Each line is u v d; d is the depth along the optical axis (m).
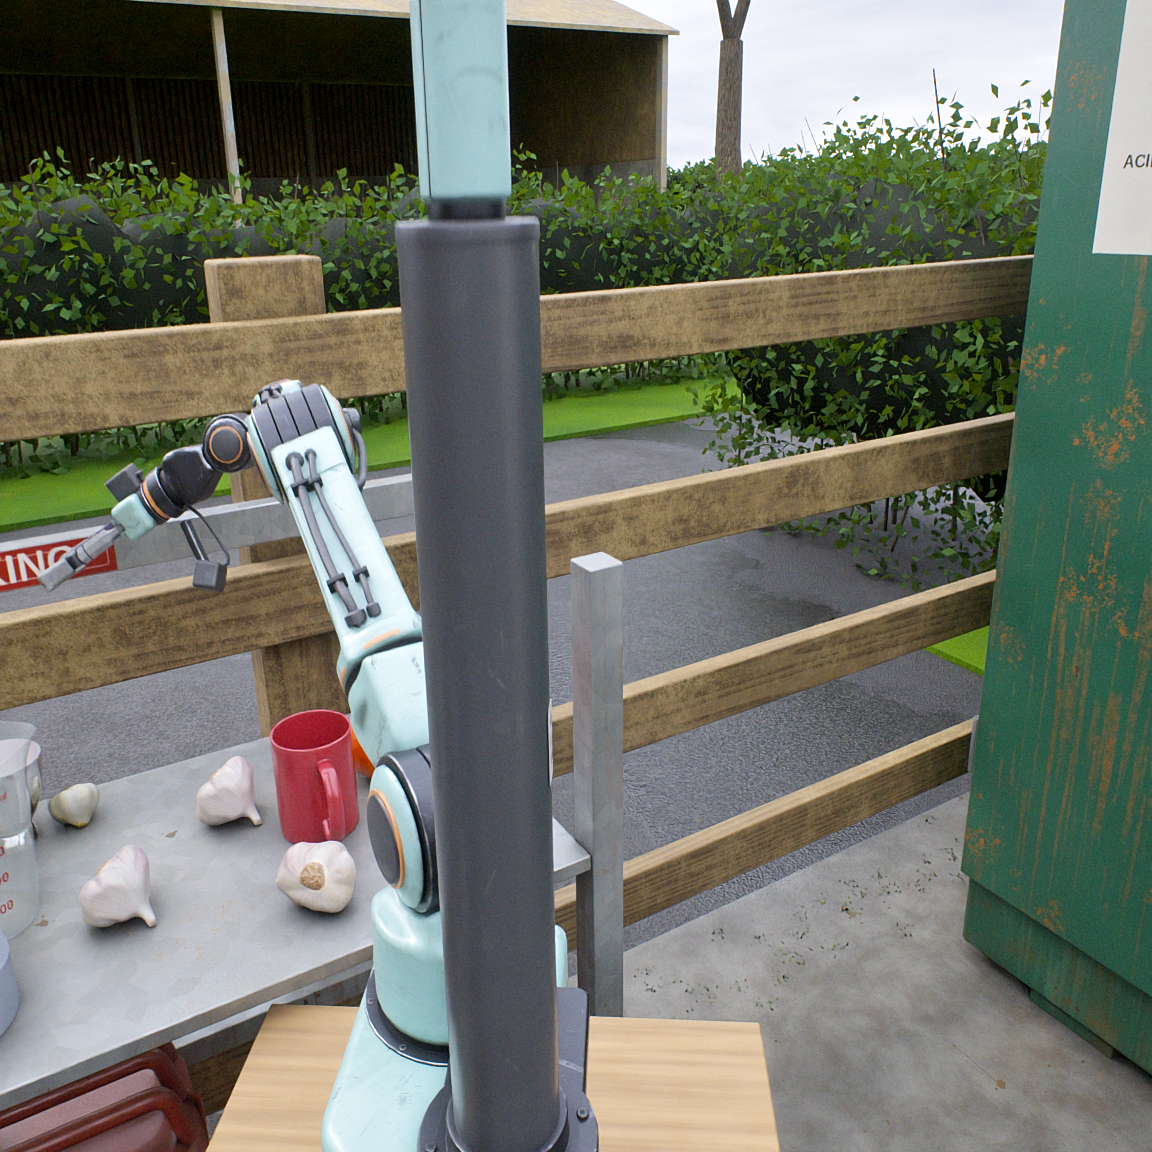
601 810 0.939
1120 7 1.369
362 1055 0.534
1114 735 1.555
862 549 3.872
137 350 1.057
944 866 2.196
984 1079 1.671
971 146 3.597
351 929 0.863
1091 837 1.620
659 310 1.387
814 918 2.050
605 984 1.001
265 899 0.903
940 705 2.875
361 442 0.706
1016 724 1.711
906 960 1.932
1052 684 1.636
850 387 3.904
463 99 0.327
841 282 1.548
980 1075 1.679
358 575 0.591
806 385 4.099
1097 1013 1.697
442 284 0.336
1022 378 1.592
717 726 2.796
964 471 1.819
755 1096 0.737
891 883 2.147
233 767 1.012
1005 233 3.332
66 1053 0.744
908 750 1.979
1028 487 1.615
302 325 1.139
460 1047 0.441
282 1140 0.712
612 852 0.960
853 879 2.162
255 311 1.146
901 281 1.615
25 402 1.015
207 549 1.059
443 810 0.406
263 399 0.790
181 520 1.037
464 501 0.358
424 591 0.381
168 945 0.850
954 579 3.504
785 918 2.052
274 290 1.151
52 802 0.998
